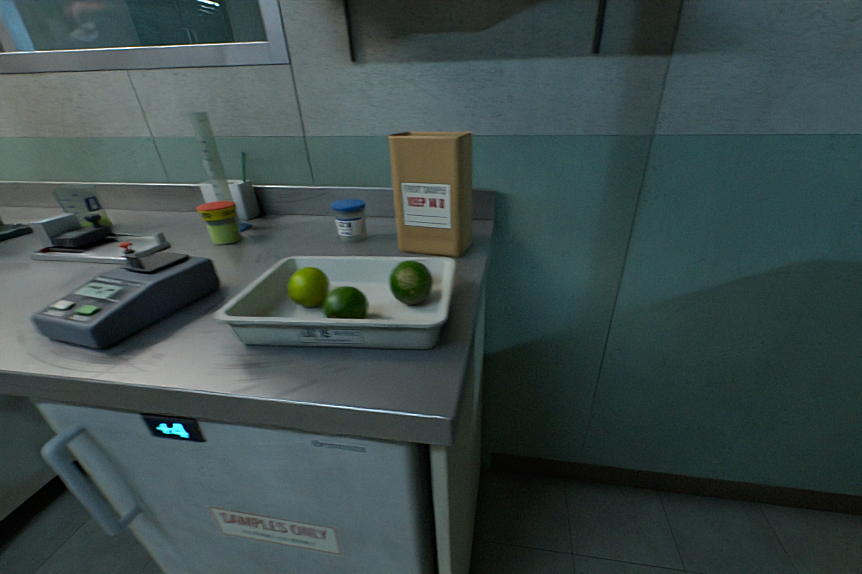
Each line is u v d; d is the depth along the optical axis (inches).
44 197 40.52
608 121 29.36
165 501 21.92
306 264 22.26
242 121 33.74
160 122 34.96
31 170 39.67
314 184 35.75
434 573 25.62
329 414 14.18
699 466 45.49
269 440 17.50
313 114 32.51
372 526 19.77
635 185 31.31
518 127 30.54
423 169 24.11
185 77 32.65
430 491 22.10
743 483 45.49
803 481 44.12
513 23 27.28
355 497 18.69
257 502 20.38
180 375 15.61
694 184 30.59
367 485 18.04
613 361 40.07
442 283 22.02
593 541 43.08
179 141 35.58
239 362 16.32
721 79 27.00
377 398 14.23
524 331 39.96
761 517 45.17
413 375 15.36
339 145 33.45
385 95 30.90
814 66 25.87
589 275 35.78
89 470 22.72
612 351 39.49
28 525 45.82
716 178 30.13
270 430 17.12
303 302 19.36
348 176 34.70
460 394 14.61
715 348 37.48
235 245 29.44
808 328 35.00
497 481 49.97
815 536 43.15
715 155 29.36
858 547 42.04
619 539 43.22
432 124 31.43
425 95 30.45
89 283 19.24
